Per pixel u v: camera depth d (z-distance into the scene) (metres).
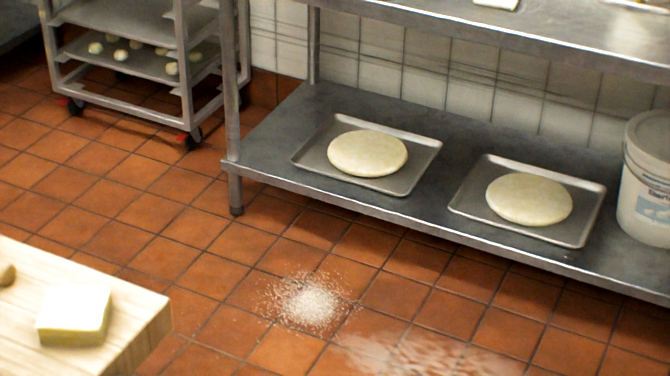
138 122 3.294
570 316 2.545
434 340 2.464
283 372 2.366
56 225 2.825
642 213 2.438
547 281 2.657
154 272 2.662
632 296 2.366
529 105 2.907
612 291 2.628
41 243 2.757
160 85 3.501
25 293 1.333
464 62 2.929
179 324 2.497
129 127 3.267
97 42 3.179
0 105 3.370
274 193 2.972
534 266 2.708
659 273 2.389
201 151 3.155
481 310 2.558
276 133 2.885
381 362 2.399
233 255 2.727
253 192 2.974
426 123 2.944
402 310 2.553
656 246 2.471
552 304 2.582
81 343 1.250
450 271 2.685
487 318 2.534
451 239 2.531
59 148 3.156
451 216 2.565
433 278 2.660
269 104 3.364
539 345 2.456
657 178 2.352
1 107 3.359
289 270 2.678
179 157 3.124
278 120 2.945
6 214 2.864
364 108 3.010
